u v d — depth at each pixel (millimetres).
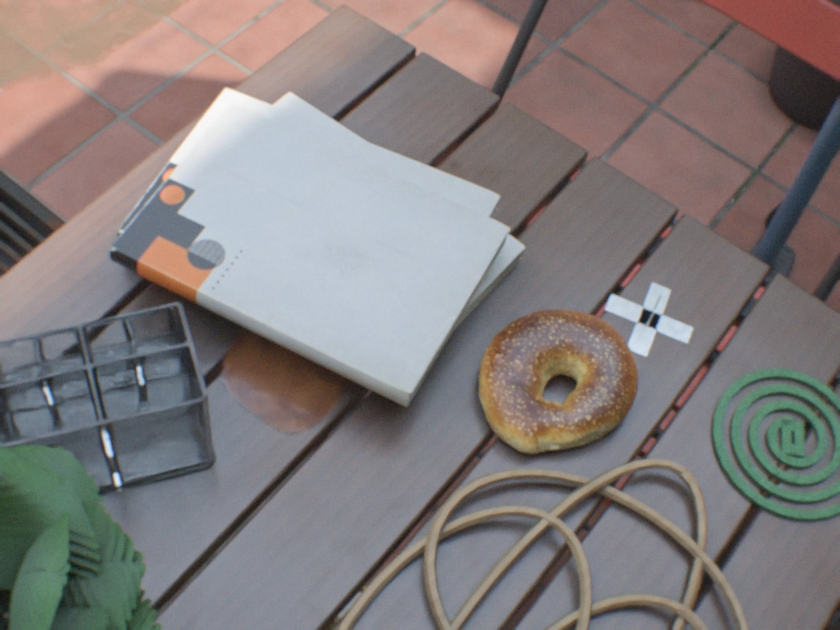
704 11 2068
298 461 721
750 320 806
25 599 456
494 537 699
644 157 1852
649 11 2050
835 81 1805
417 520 704
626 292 808
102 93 1813
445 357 765
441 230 764
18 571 509
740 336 798
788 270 1740
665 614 681
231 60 1878
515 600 678
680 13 2057
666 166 1846
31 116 1774
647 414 756
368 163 789
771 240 1594
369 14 1968
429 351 713
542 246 822
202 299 722
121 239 735
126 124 1783
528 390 729
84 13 1909
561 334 747
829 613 690
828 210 1835
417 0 1999
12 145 1739
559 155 871
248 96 832
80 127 1771
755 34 2051
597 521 712
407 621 665
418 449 726
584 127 1873
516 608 676
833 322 813
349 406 743
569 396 738
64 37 1874
